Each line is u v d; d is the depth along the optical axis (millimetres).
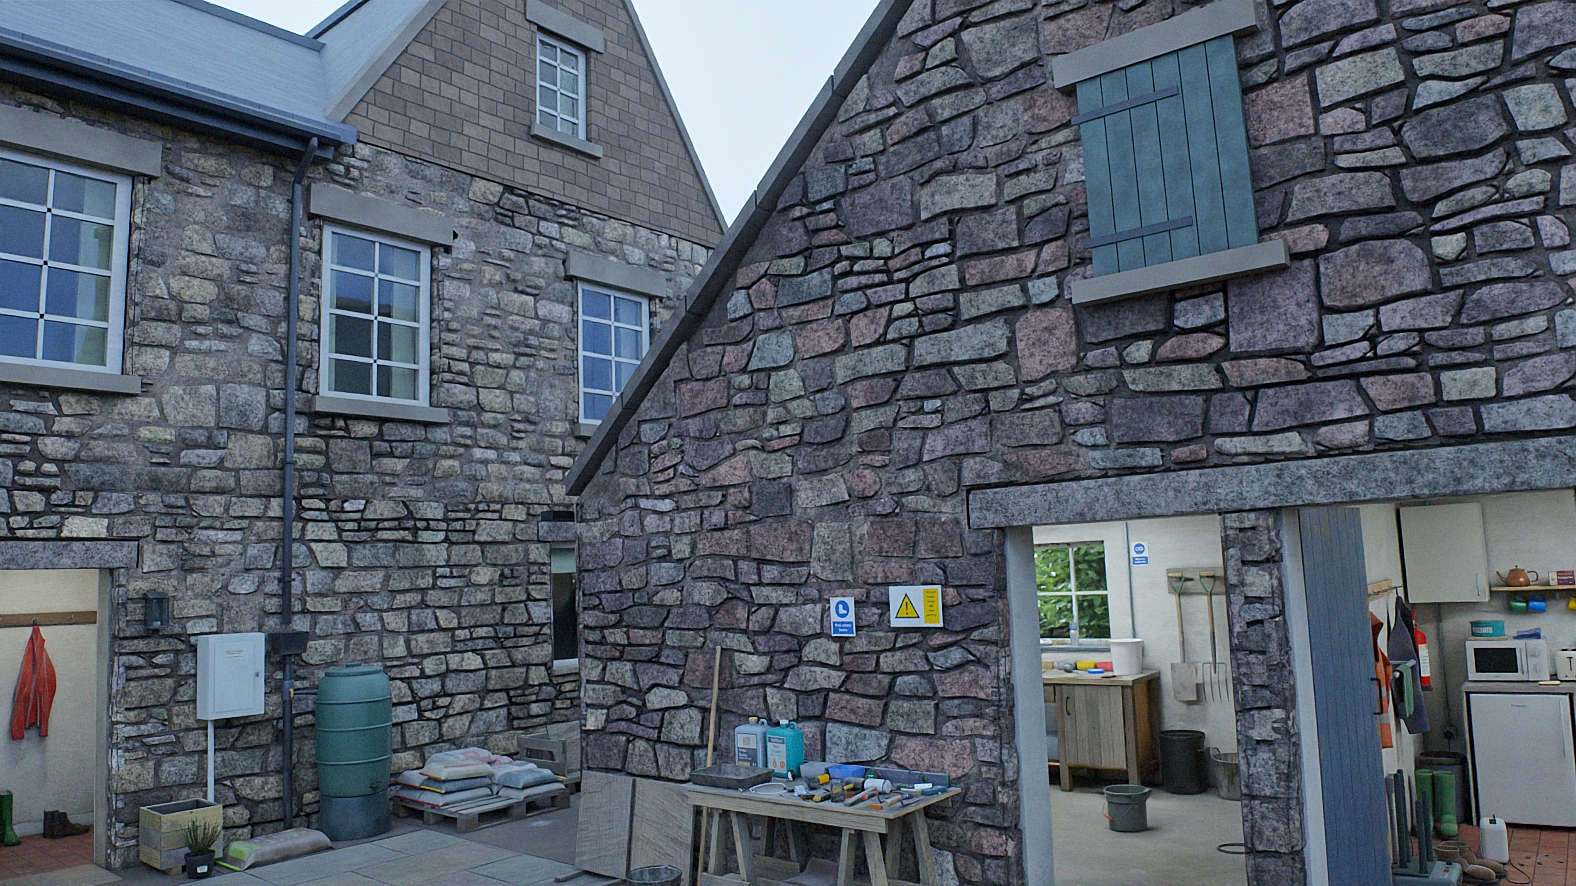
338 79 9936
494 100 9844
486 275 9556
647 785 6217
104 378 6870
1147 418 4534
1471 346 3786
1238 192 4284
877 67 5637
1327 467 4052
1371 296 3995
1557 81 3662
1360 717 4881
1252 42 4351
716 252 6188
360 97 8676
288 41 12523
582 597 6807
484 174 9660
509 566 9434
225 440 7548
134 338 7127
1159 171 4506
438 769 7889
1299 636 4264
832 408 5621
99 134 7029
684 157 11892
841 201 5697
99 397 6917
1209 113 4382
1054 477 4812
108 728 6798
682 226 11733
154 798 6867
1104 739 7923
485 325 9517
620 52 11262
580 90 10861
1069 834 6847
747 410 6018
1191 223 4395
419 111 9171
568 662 9958
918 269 5348
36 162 6799
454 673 8854
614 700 6549
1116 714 7880
